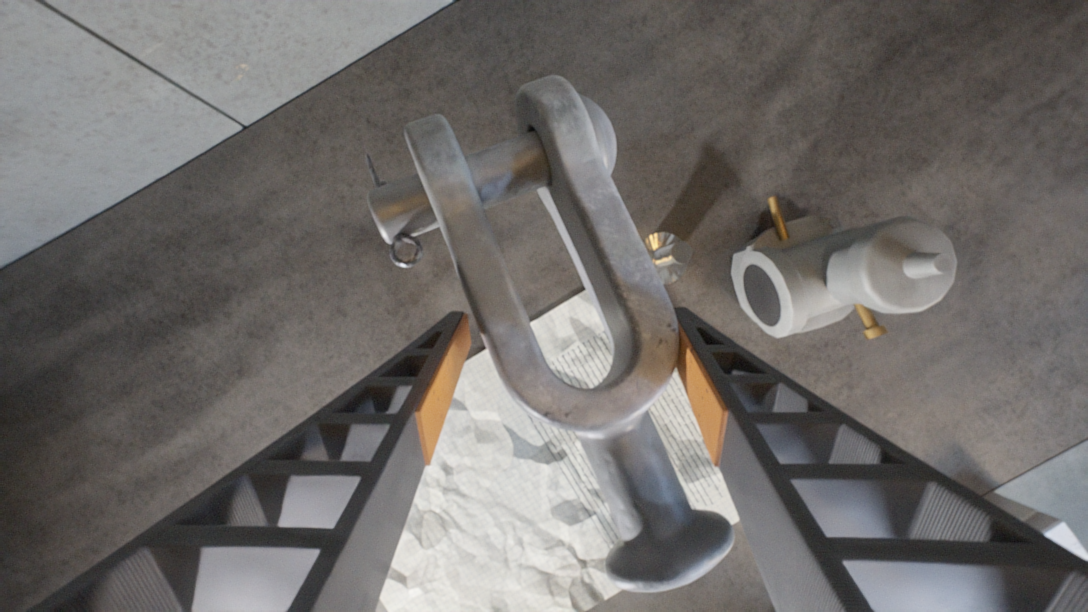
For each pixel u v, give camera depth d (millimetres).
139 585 61
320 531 61
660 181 389
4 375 386
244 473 72
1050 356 399
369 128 384
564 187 123
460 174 115
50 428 388
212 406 390
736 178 390
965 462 400
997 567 53
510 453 392
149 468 390
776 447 80
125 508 391
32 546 391
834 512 69
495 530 394
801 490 67
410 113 384
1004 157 393
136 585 60
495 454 392
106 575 57
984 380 398
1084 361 399
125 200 384
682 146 388
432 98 384
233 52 310
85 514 391
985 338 397
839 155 391
